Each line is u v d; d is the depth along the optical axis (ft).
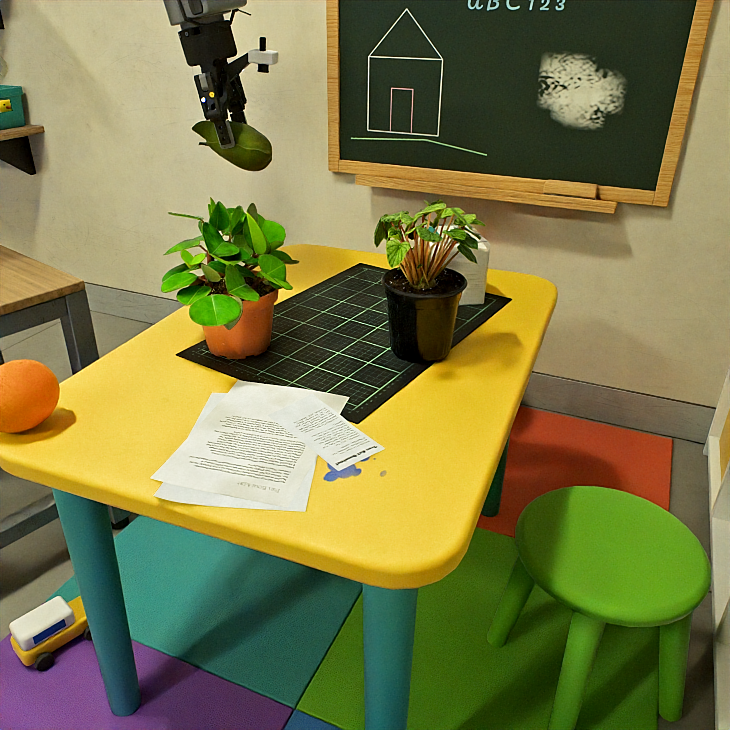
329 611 3.820
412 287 2.812
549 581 2.834
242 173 6.019
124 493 2.192
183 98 5.928
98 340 6.909
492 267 5.458
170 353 3.034
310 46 5.269
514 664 3.524
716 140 4.447
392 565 1.909
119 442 2.420
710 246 4.740
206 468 2.283
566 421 5.582
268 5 5.261
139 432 2.477
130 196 6.650
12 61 6.511
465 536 2.023
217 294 2.654
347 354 3.020
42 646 3.450
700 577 2.842
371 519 2.071
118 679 3.117
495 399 2.706
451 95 4.959
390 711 2.443
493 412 2.619
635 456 5.157
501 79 4.774
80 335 3.759
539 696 3.362
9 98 6.429
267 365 2.923
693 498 4.775
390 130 5.259
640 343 5.241
